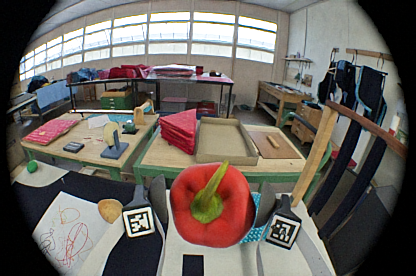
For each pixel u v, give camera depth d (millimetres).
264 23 3529
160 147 731
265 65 4061
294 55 3198
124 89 2485
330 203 985
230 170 128
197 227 117
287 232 81
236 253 331
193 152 708
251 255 324
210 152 720
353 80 1598
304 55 3007
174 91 4421
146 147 718
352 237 668
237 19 3506
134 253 299
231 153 724
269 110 3617
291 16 3256
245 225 109
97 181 500
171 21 3539
